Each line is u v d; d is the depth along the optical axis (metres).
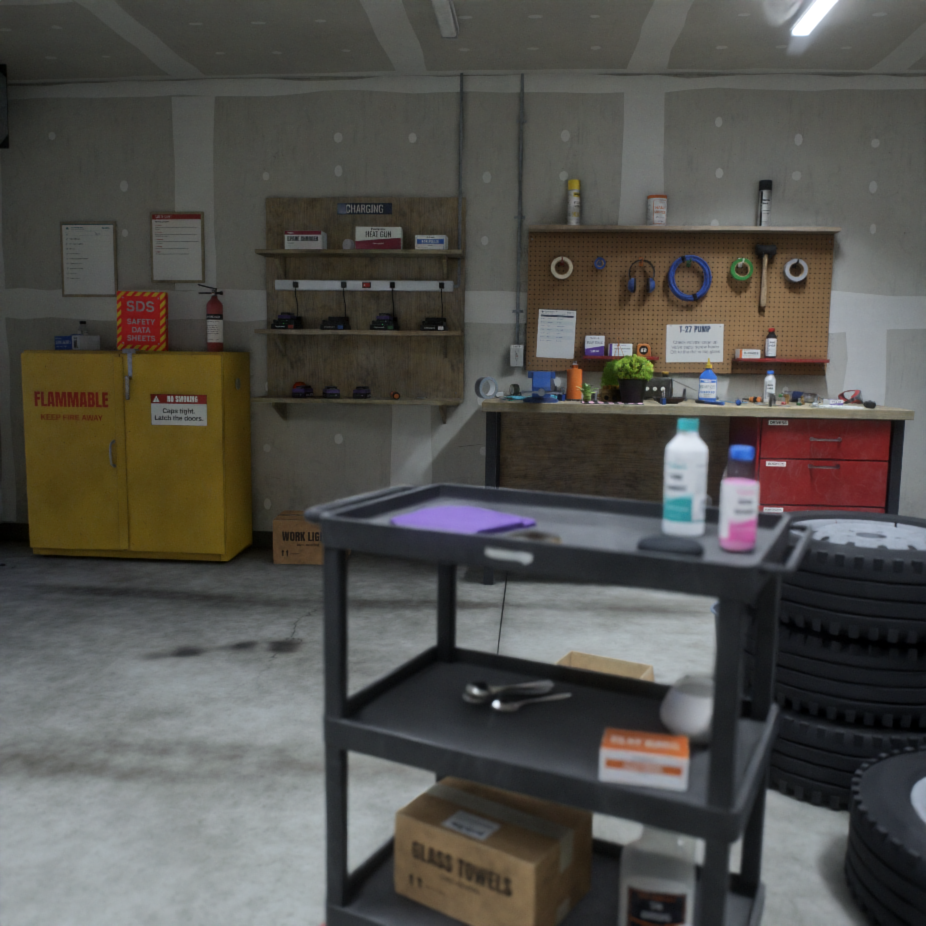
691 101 4.562
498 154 4.674
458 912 1.546
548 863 1.485
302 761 2.428
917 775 1.931
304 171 4.767
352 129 4.719
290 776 2.340
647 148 4.608
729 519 1.348
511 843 1.509
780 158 4.560
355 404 4.901
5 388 5.055
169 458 4.554
